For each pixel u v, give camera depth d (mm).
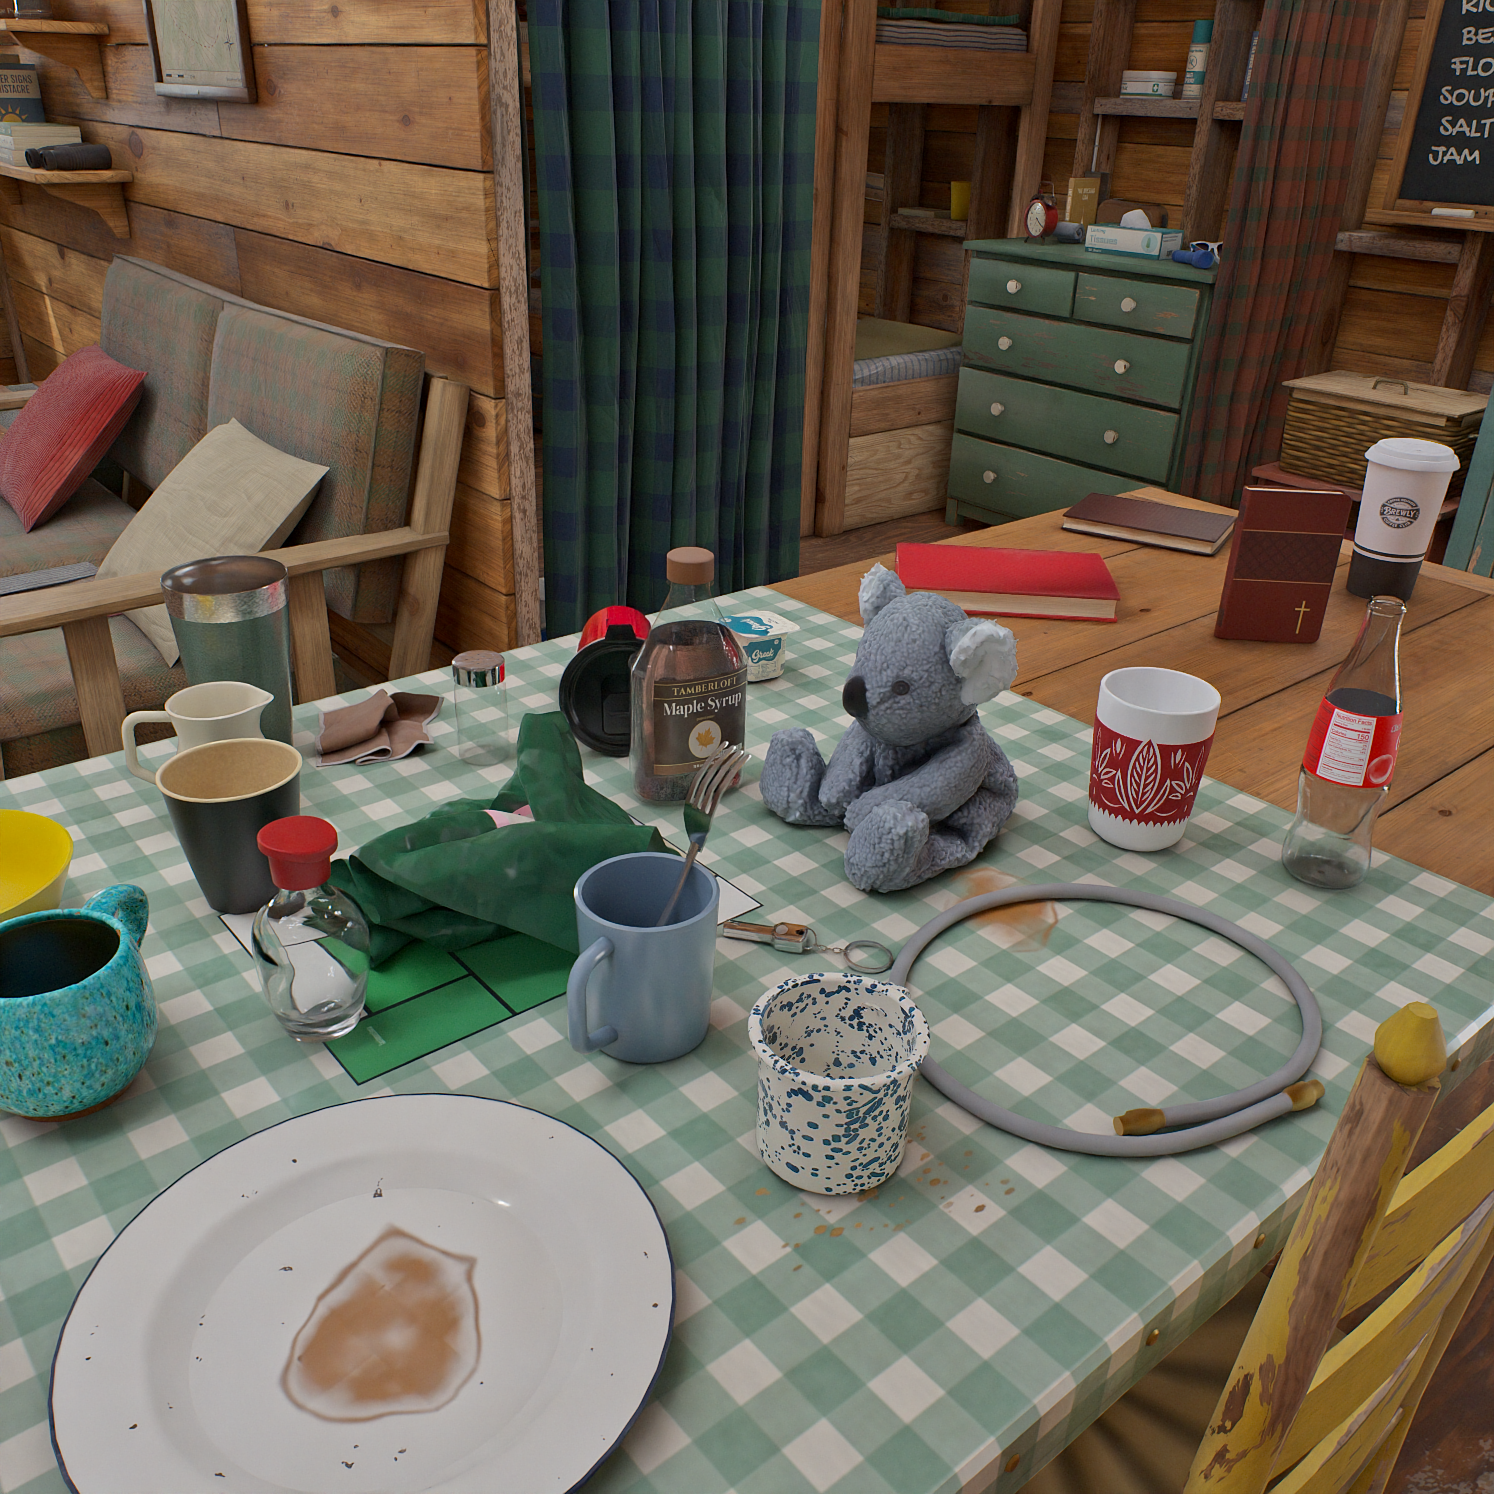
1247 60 3700
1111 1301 617
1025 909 911
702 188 2181
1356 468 3265
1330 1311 527
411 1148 670
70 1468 507
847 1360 585
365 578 2149
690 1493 527
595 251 2089
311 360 2157
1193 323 3409
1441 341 3384
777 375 2439
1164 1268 636
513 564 2202
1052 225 3815
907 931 884
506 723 1149
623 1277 599
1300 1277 525
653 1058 753
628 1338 569
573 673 1069
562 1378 558
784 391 2479
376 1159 666
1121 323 3567
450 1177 664
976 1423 559
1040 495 3929
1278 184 3245
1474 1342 1504
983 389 3986
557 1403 543
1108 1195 677
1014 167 4399
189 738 935
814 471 4036
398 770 1066
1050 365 3778
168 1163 677
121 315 2808
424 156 2034
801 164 2309
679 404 2293
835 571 1539
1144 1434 896
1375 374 3680
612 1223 627
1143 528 1655
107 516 2729
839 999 708
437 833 815
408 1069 747
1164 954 869
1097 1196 676
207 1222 622
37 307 4010
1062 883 922
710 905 731
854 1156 655
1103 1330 603
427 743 1085
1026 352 3830
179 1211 625
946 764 935
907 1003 685
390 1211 648
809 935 876
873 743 992
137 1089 725
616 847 815
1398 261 3554
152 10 2678
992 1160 697
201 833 836
